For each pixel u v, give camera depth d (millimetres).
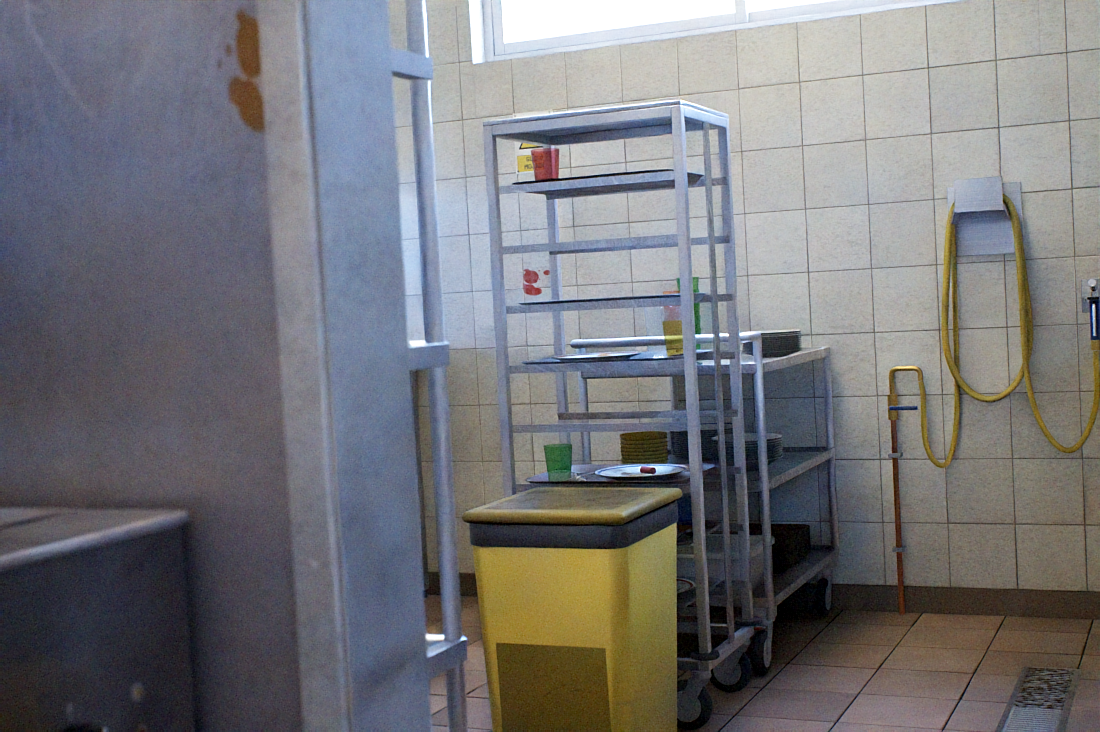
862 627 4508
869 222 4645
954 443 4549
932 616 4601
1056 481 4465
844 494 4733
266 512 1297
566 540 3115
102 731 1156
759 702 3763
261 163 1275
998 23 4444
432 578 5368
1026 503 4505
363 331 1324
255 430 1296
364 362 1324
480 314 5221
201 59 1294
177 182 1314
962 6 4483
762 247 4788
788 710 3679
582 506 3191
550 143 3970
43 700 1146
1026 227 4451
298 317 1266
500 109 5136
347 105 1312
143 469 1350
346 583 1285
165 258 1324
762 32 4741
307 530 1277
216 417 1313
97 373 1364
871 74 4611
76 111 1354
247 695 1319
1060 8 4370
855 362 4690
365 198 1335
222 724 1332
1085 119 4366
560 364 3633
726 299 3793
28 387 1399
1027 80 4422
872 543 4706
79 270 1365
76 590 1183
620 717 3116
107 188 1346
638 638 3161
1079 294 4402
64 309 1375
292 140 1256
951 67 4509
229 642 1323
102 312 1357
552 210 3980
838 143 4665
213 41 1288
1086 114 4361
